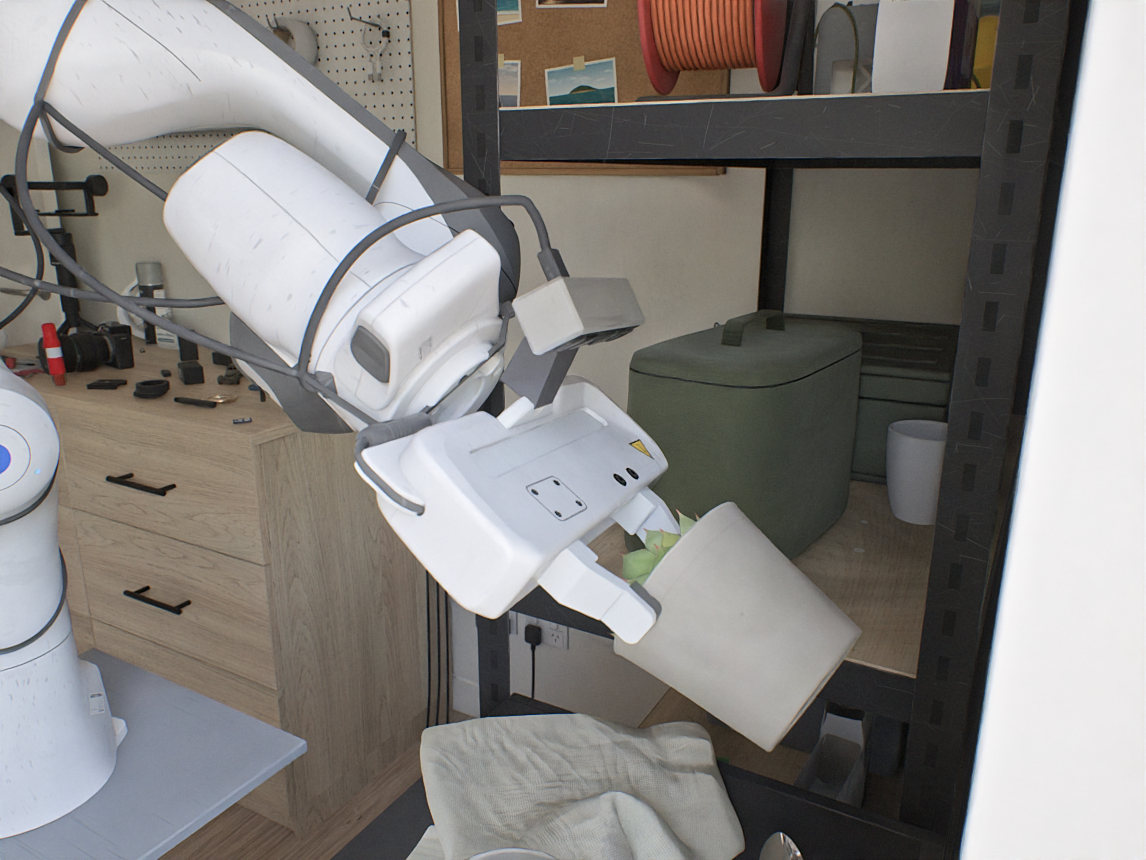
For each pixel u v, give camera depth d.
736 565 0.374
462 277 0.358
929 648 0.656
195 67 0.490
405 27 1.801
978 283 0.580
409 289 0.350
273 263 0.404
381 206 0.523
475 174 0.752
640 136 0.673
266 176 0.415
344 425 0.508
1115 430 0.130
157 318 0.386
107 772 0.779
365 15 1.842
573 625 0.821
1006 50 0.541
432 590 2.075
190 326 2.398
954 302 1.438
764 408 0.762
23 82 0.460
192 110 0.515
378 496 0.346
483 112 0.733
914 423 0.995
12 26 0.450
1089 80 0.122
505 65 1.719
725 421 0.765
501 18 1.699
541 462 0.387
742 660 0.361
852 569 0.851
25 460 0.610
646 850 0.595
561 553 0.357
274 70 0.506
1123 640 0.137
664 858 0.588
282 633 1.666
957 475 0.616
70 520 1.894
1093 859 0.147
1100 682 0.140
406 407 0.401
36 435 0.617
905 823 0.655
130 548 1.806
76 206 2.518
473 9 0.715
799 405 0.793
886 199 1.451
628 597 0.361
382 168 0.514
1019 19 0.534
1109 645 0.138
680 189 1.621
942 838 0.640
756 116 0.627
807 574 0.840
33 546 0.686
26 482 0.617
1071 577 0.138
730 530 0.386
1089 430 0.132
